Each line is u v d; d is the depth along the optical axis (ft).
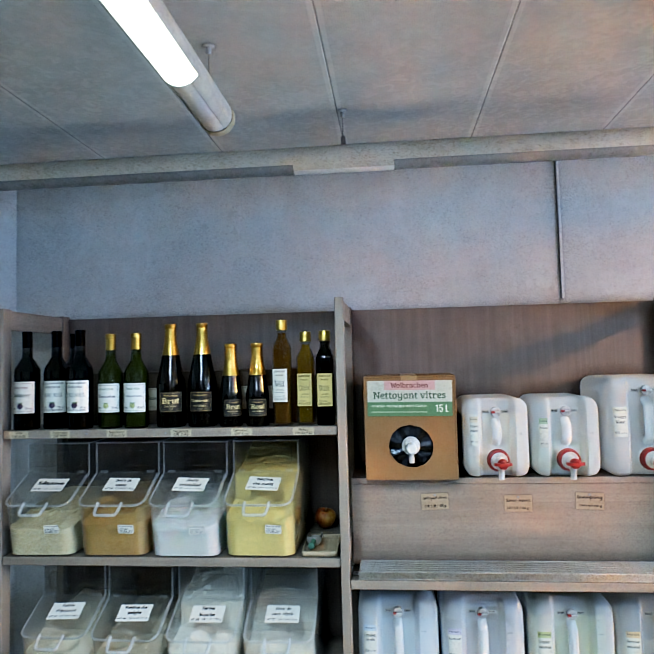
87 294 7.721
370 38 4.565
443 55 4.849
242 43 4.591
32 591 7.565
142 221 7.706
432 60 4.925
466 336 7.110
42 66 4.864
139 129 6.209
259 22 4.313
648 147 5.471
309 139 6.607
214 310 7.548
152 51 3.497
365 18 4.296
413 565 5.988
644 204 7.122
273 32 4.449
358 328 7.238
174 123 6.078
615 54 4.902
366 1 4.093
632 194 7.142
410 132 6.477
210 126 4.623
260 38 4.526
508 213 7.268
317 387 6.033
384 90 5.452
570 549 6.045
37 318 6.940
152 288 7.642
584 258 7.153
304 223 7.502
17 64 4.822
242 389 6.475
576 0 4.142
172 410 6.163
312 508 7.167
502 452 6.055
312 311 7.429
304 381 6.116
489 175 7.317
